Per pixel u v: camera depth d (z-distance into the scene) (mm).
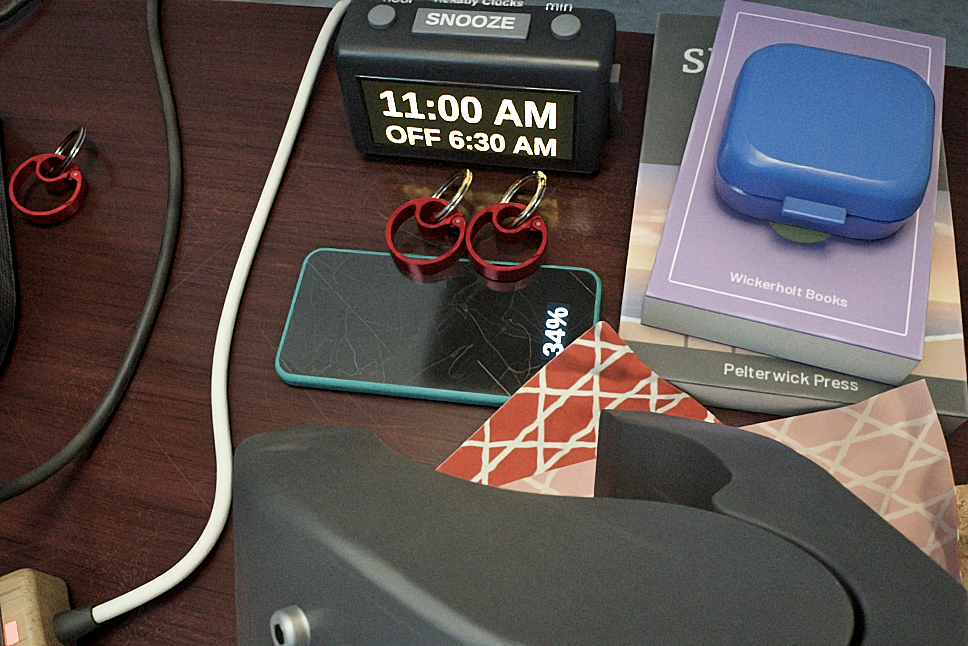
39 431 375
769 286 314
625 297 348
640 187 374
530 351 357
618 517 105
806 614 83
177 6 503
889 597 87
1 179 439
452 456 347
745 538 101
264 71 468
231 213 422
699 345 335
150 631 327
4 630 298
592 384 340
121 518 351
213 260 409
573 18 363
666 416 174
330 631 98
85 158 451
